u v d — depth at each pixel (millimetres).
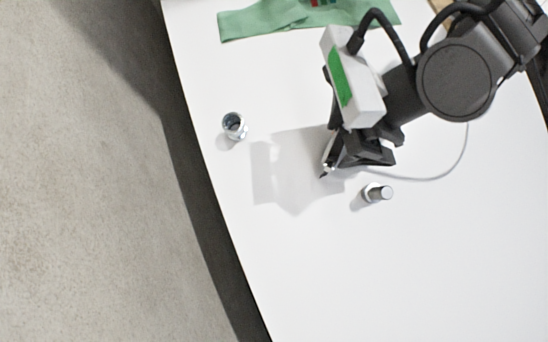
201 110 405
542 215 392
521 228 390
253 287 383
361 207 393
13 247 166
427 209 393
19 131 209
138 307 338
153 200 534
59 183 264
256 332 966
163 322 386
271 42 416
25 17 219
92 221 309
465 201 394
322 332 376
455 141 403
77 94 345
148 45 811
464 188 396
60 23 310
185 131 1011
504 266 384
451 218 392
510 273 382
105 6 503
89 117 370
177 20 420
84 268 260
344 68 189
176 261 539
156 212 529
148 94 696
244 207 393
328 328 377
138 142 545
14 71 205
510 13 136
